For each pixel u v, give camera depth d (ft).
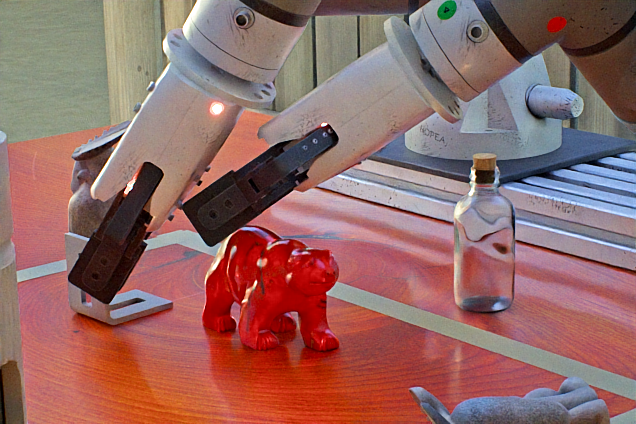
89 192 3.894
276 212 4.232
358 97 3.047
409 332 3.288
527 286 3.566
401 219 4.135
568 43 3.094
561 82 9.757
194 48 3.060
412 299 3.496
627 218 3.631
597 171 4.030
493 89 4.093
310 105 3.071
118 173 3.091
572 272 3.659
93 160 3.887
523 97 4.098
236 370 3.100
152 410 2.913
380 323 3.347
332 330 3.312
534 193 3.842
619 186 3.878
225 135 3.143
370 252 3.852
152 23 12.799
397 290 3.561
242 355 3.180
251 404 2.928
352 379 3.038
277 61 3.081
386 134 3.064
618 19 3.039
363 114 3.051
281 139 3.093
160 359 3.170
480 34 3.022
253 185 3.075
